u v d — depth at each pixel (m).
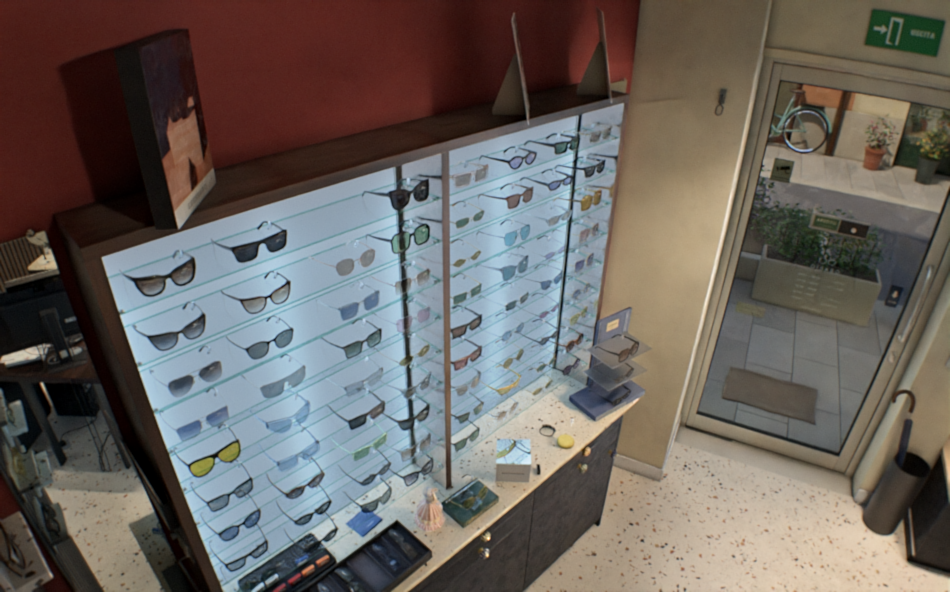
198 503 1.689
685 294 2.849
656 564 2.961
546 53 2.074
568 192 2.428
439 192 1.649
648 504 3.299
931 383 2.762
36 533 1.393
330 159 1.453
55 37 1.062
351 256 1.757
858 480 3.265
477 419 2.591
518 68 1.748
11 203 1.116
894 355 2.962
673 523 3.181
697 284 2.797
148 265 1.337
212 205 1.206
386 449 2.221
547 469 2.342
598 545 3.071
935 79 2.209
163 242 1.342
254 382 1.677
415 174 1.698
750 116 2.713
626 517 3.225
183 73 1.127
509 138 2.051
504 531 2.336
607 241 2.404
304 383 1.812
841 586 2.784
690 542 3.070
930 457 2.921
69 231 1.103
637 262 2.897
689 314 2.886
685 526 3.161
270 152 1.489
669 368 3.077
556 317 2.740
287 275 1.623
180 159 1.116
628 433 3.400
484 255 2.196
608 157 2.250
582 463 2.639
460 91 1.861
